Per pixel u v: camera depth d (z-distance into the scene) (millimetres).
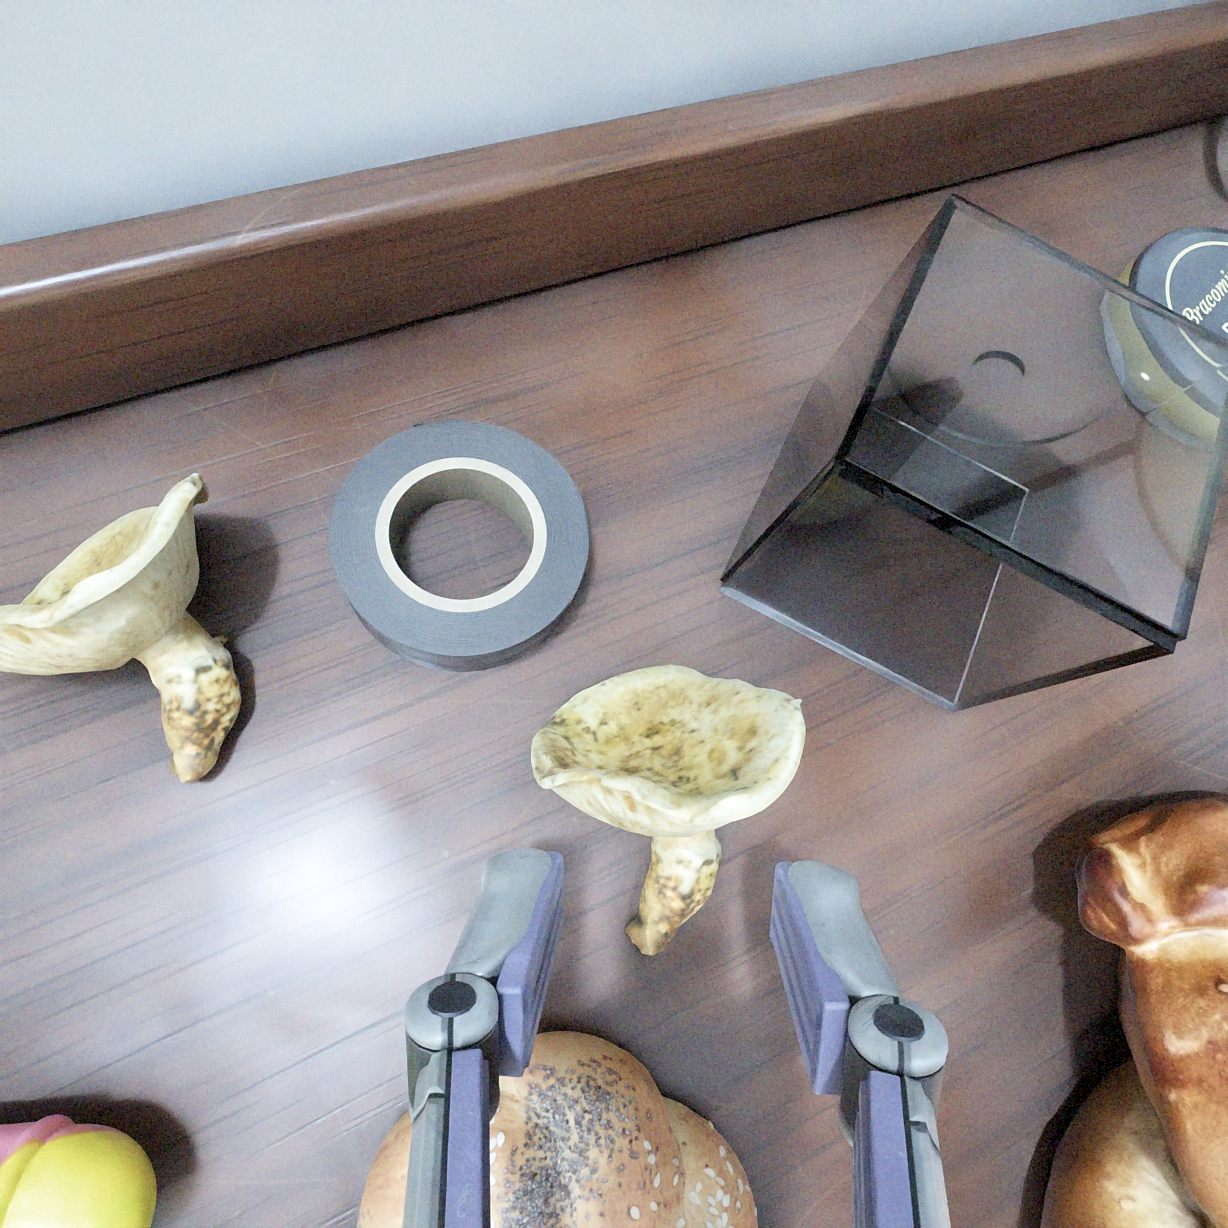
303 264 185
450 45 179
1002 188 281
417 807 188
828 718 212
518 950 112
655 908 178
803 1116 183
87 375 189
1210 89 287
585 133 198
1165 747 227
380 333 222
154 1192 147
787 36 218
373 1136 168
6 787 175
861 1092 91
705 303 244
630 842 194
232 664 181
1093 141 287
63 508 194
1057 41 240
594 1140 151
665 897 177
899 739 214
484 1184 78
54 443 198
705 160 210
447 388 221
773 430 235
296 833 182
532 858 133
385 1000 176
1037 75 237
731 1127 180
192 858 177
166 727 172
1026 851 211
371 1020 174
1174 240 255
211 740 175
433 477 195
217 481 202
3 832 172
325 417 212
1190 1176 151
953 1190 184
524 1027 106
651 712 193
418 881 184
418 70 182
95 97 158
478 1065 91
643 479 223
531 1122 154
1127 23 248
